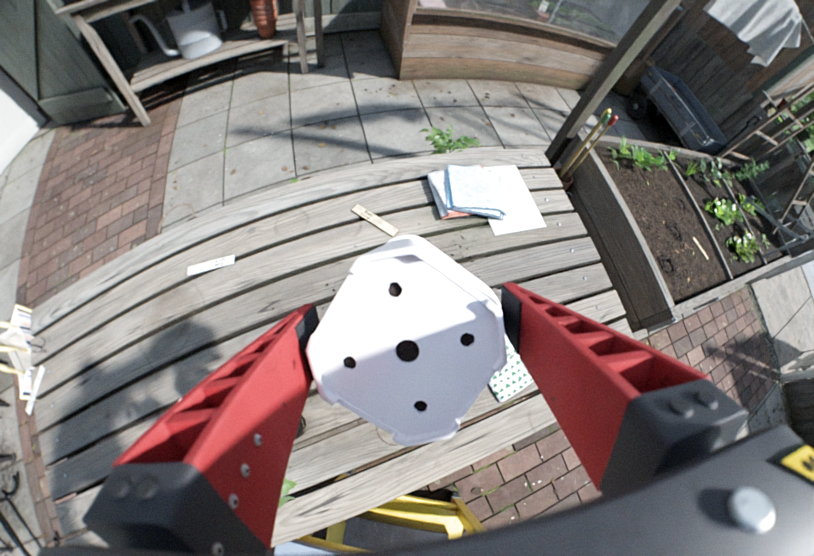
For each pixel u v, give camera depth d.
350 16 1.314
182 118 0.919
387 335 0.092
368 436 0.439
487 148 1.618
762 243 1.725
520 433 0.528
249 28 0.903
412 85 1.528
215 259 0.381
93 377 0.246
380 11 1.382
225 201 1.030
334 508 0.396
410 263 0.087
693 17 1.643
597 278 0.658
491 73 1.714
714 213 1.499
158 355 0.317
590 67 1.870
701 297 1.195
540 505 1.333
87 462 0.215
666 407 0.051
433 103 1.554
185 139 0.932
